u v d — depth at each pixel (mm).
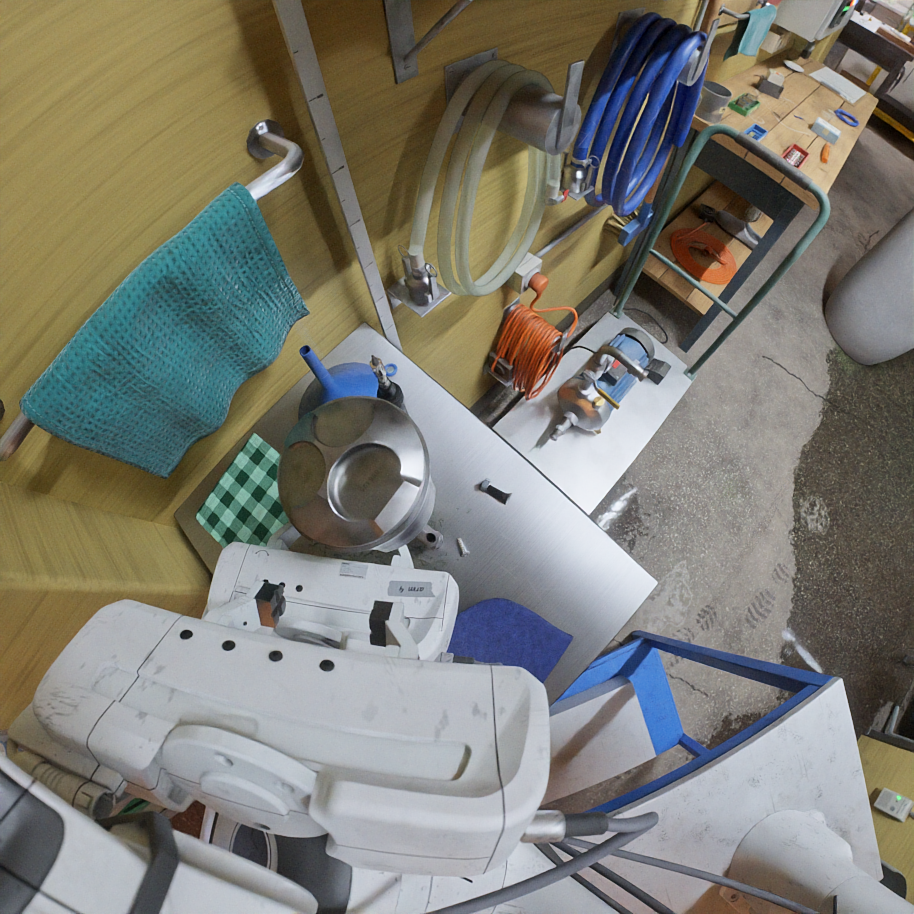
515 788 96
